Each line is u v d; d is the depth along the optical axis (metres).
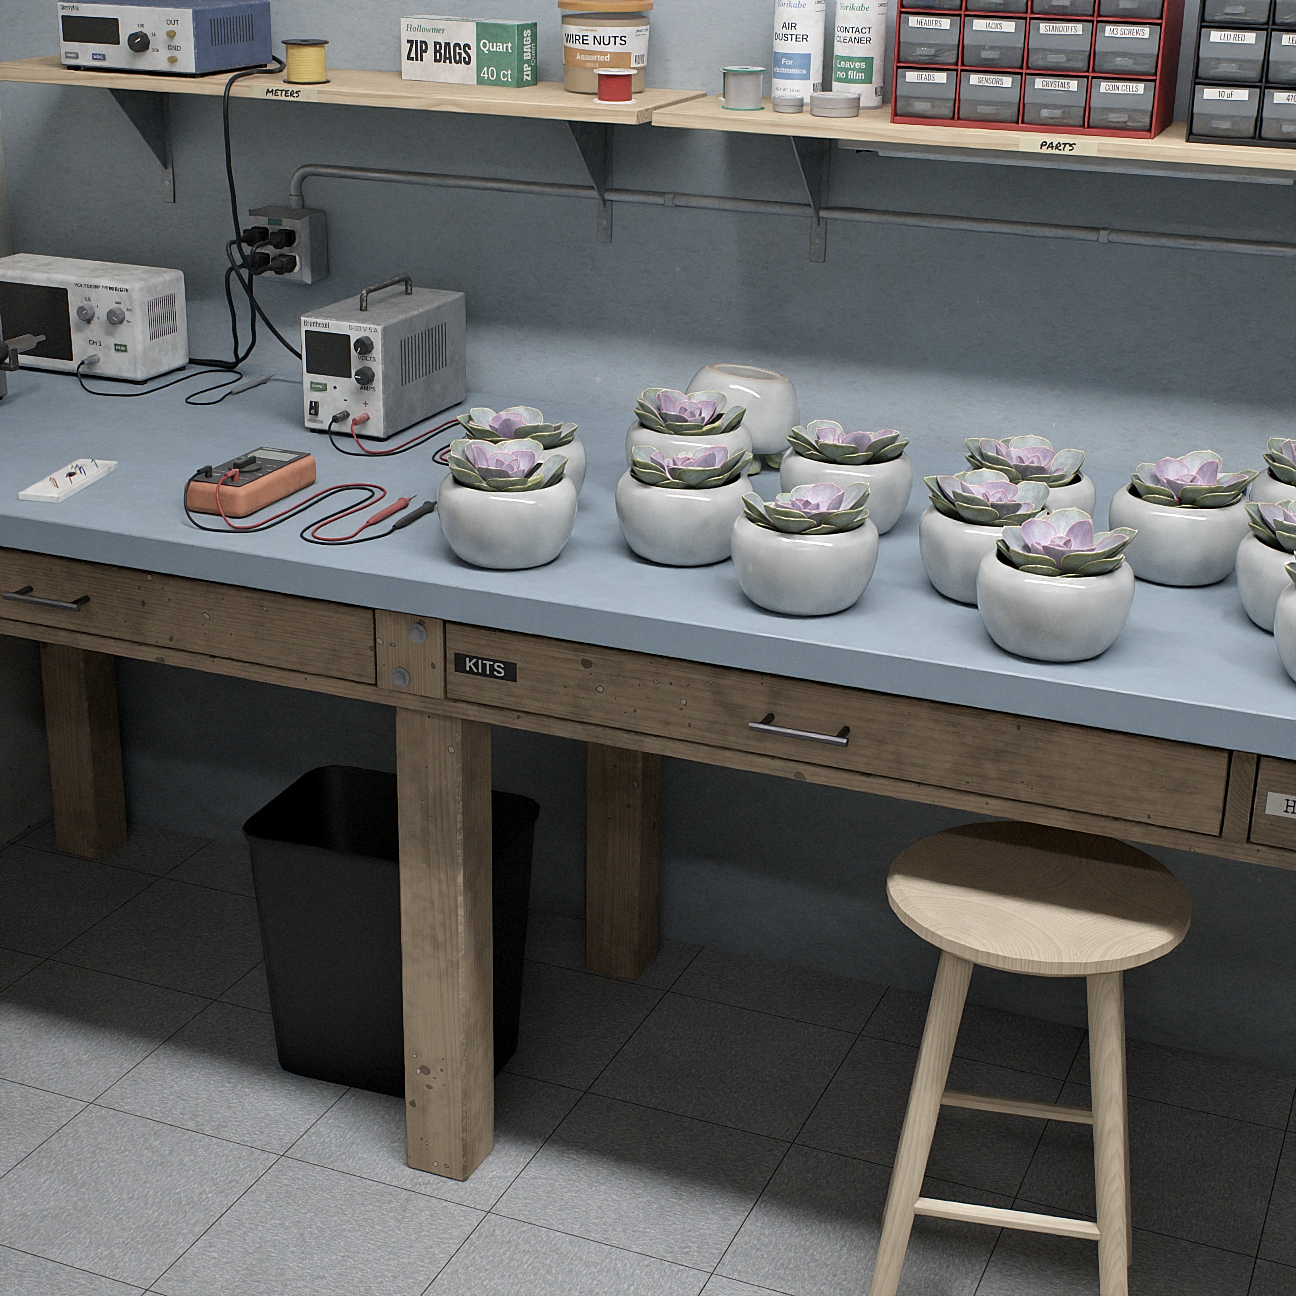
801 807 3.210
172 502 2.631
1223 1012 3.051
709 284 2.994
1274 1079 3.024
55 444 2.871
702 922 3.346
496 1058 2.977
